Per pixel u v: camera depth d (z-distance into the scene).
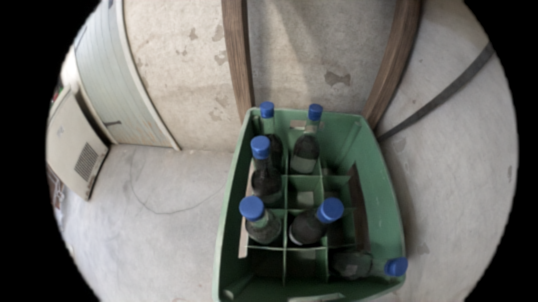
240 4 0.179
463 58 0.063
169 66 0.349
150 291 0.235
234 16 0.200
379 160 0.266
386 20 0.207
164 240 0.429
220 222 0.186
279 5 0.232
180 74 0.381
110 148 0.724
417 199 0.226
